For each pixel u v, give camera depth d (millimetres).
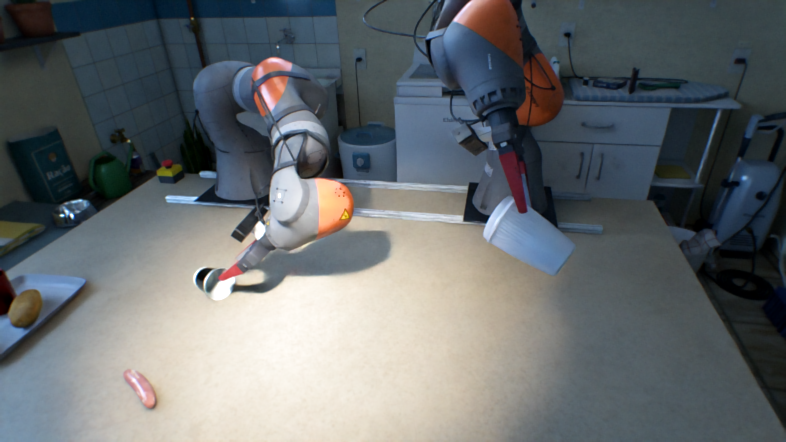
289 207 947
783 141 2453
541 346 1009
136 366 1004
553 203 1518
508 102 785
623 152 2297
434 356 996
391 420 863
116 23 2587
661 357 970
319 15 2657
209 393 933
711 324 1048
